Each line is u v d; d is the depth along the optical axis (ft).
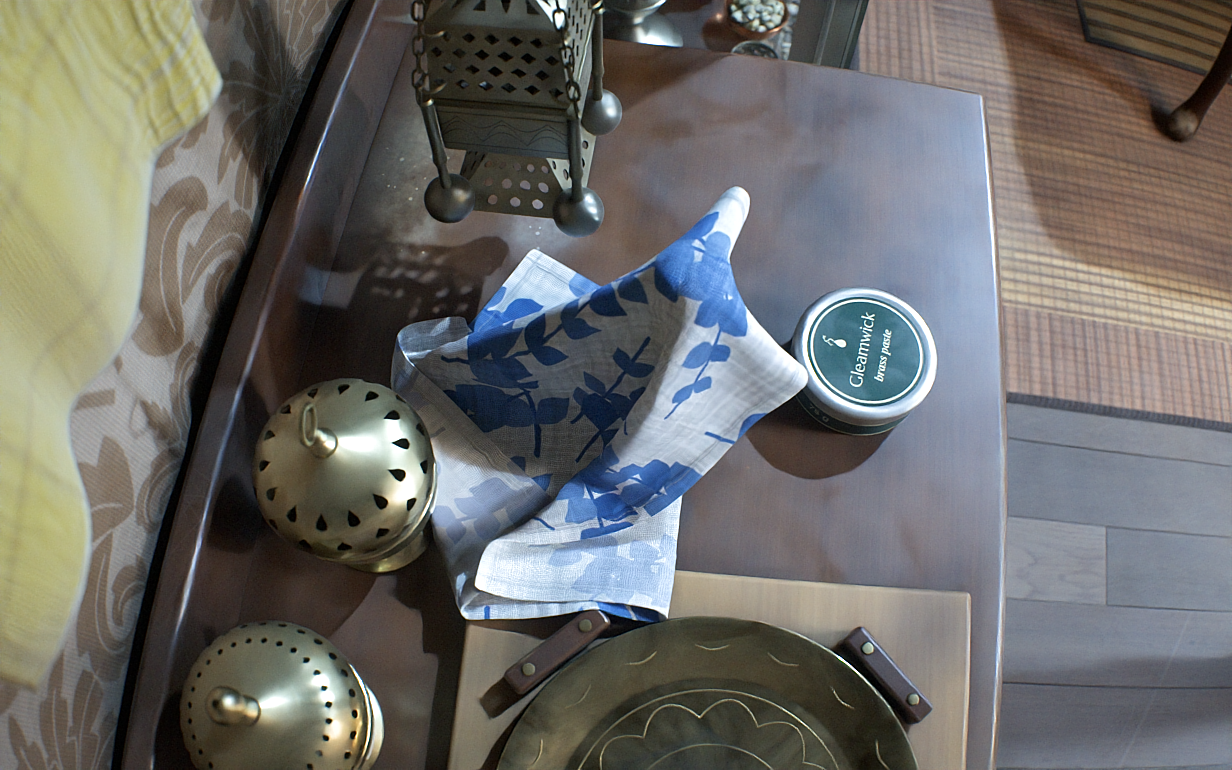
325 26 1.938
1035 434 4.623
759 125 2.106
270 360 1.682
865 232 1.996
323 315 1.906
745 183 2.041
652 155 2.068
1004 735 4.029
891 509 1.755
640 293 1.462
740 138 2.090
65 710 1.231
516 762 1.475
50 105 0.651
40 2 0.609
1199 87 5.103
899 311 1.802
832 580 1.702
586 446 1.781
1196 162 5.356
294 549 1.713
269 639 1.319
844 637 1.575
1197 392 4.707
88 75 0.703
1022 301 4.908
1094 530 4.420
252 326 1.621
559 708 1.517
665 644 1.560
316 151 1.774
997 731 1.595
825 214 2.012
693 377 1.511
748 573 1.707
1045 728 4.035
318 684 1.291
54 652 0.725
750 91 2.146
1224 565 4.331
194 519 1.480
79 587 0.743
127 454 1.384
